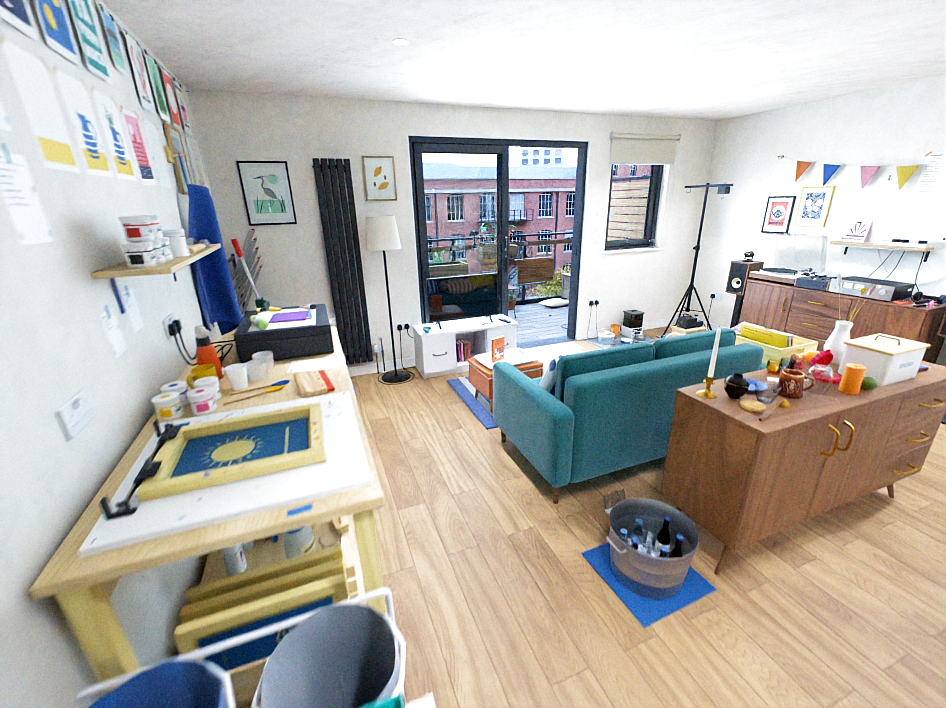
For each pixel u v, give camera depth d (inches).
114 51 67.96
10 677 30.80
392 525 86.98
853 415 69.42
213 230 96.53
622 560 70.06
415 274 159.24
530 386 94.05
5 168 38.82
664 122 178.25
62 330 43.45
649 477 100.12
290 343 78.70
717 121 187.81
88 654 36.85
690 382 92.71
